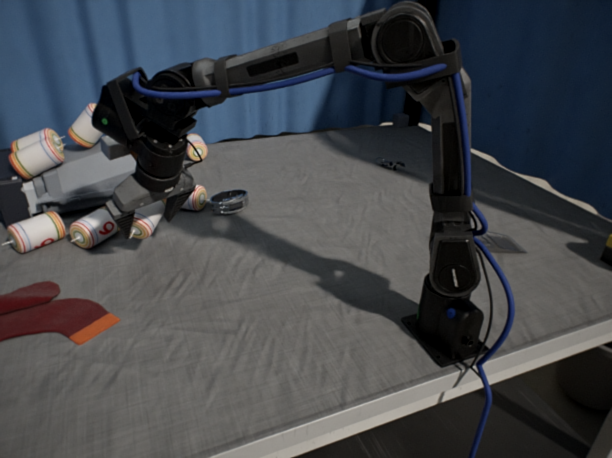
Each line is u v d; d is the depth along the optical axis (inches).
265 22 49.21
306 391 22.28
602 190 39.21
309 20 50.58
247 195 38.55
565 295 29.43
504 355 24.71
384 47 18.11
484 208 39.83
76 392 21.91
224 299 28.18
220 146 51.52
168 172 24.46
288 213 38.11
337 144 53.11
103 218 32.81
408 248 33.84
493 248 34.15
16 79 42.87
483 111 50.35
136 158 26.25
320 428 21.31
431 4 53.16
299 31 50.89
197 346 24.69
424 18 17.40
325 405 21.60
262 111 54.05
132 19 43.78
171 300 27.97
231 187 42.22
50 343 24.63
